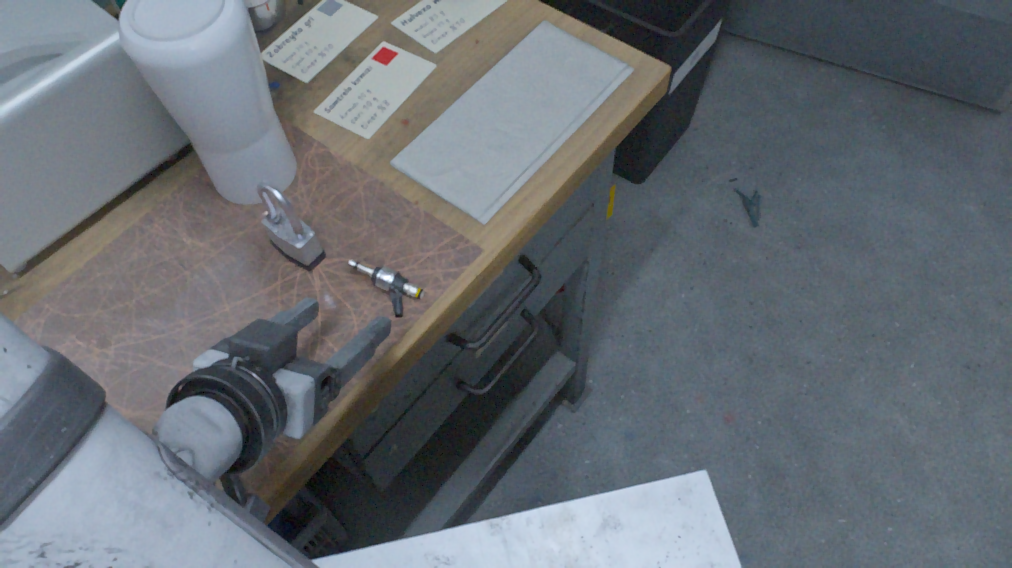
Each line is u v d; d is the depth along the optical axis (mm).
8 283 750
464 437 1385
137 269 752
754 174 1910
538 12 917
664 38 1477
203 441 447
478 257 745
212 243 764
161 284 742
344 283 735
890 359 1646
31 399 171
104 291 740
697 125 1998
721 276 1766
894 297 1721
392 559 634
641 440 1577
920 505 1490
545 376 1440
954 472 1520
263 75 696
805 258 1782
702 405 1610
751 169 1918
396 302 709
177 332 715
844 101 2020
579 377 1526
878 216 1833
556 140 814
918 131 1960
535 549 634
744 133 1978
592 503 651
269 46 904
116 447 185
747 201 1864
